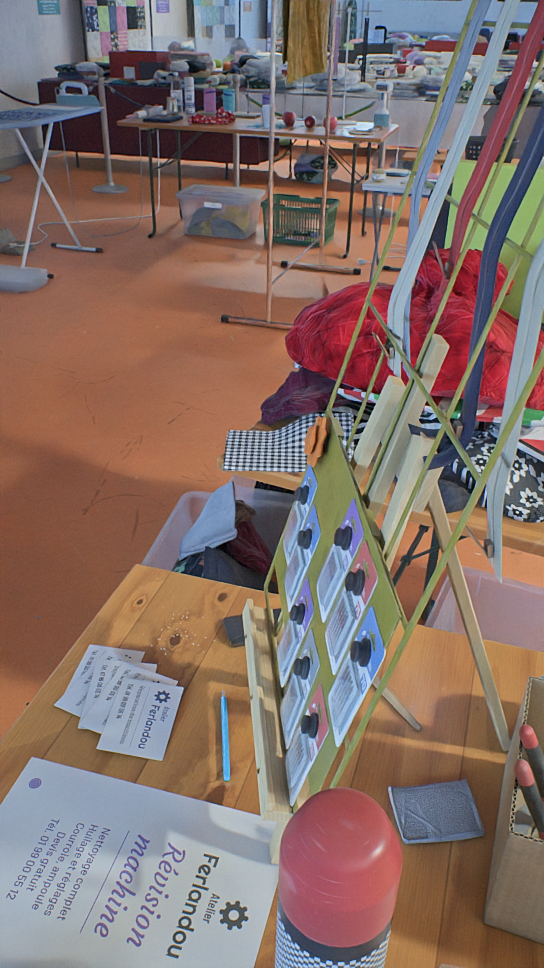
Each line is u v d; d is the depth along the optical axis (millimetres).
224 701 921
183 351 3827
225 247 5442
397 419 650
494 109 6446
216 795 820
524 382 480
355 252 5392
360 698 585
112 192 6856
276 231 5523
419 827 784
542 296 449
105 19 8641
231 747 873
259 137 7235
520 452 1328
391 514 626
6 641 2090
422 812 798
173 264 5072
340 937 459
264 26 13890
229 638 1008
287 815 691
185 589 1105
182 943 691
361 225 6046
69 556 2411
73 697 928
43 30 7917
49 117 4461
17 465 2872
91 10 8375
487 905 697
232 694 940
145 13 9811
